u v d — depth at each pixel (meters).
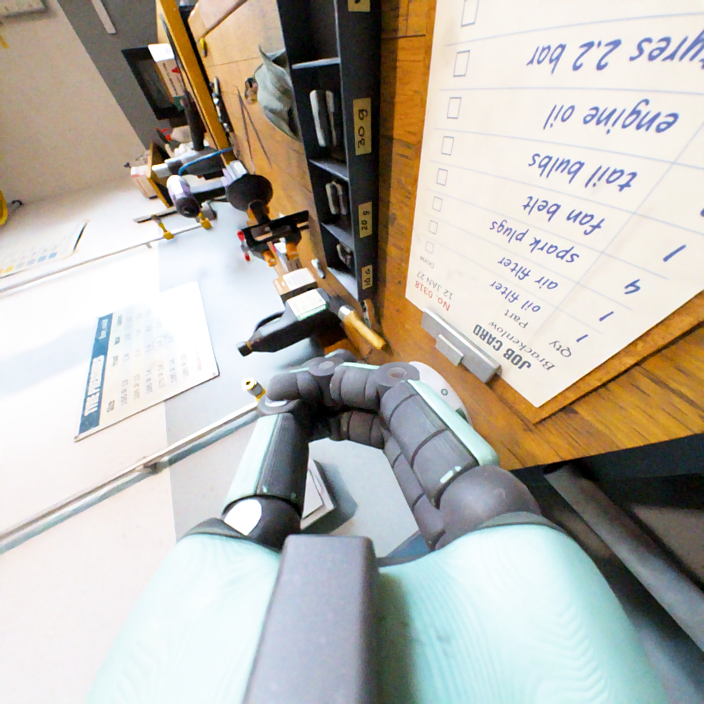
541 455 0.166
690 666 0.241
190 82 0.640
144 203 1.100
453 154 0.118
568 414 0.132
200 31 0.460
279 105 0.237
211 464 0.406
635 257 0.077
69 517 0.359
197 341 0.573
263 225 0.355
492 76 0.087
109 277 0.774
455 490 0.056
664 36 0.051
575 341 0.108
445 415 0.077
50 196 1.378
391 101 0.139
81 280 0.773
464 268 0.147
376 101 0.145
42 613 0.287
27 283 0.748
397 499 0.367
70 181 1.384
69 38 1.020
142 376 0.516
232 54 0.351
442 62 0.100
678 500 0.345
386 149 0.162
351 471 0.394
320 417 0.131
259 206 0.356
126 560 0.326
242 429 0.443
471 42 0.087
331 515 0.357
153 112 1.267
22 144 1.173
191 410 0.470
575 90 0.070
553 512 0.347
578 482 0.198
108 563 0.323
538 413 0.148
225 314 0.637
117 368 0.532
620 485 0.363
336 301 0.420
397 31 0.114
